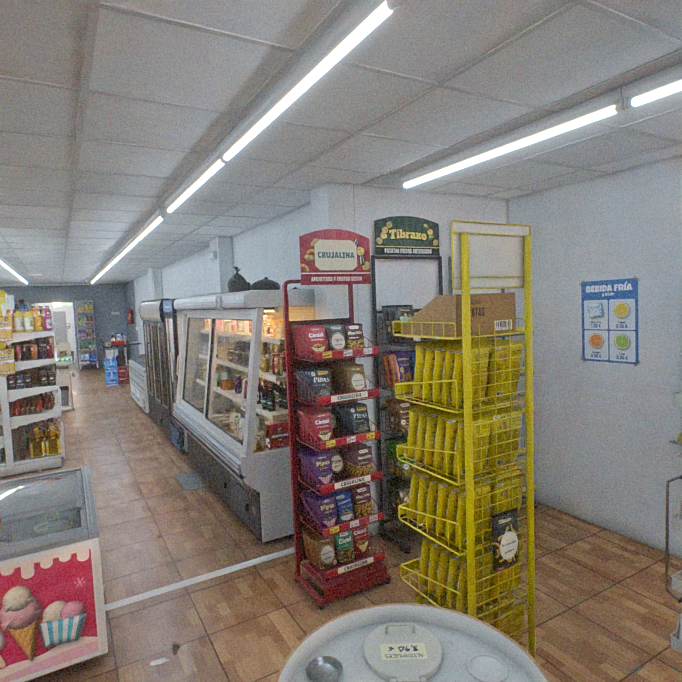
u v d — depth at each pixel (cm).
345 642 127.2
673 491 324.4
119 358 1195.4
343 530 289.0
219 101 199.8
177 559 347.3
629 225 337.0
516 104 213.9
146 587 314.0
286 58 167.0
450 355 159.0
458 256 151.0
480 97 206.2
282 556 346.0
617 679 225.0
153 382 734.7
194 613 285.5
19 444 616.1
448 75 184.6
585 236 365.3
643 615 268.5
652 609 273.2
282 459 365.5
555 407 398.1
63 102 194.9
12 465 539.2
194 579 319.7
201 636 265.3
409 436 179.7
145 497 463.9
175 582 318.5
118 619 282.7
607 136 264.5
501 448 165.9
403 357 356.9
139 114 209.9
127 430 723.3
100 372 1412.5
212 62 167.6
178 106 202.1
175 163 283.4
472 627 127.4
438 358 163.6
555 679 226.4
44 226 474.3
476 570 160.1
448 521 161.2
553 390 398.6
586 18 149.6
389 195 365.0
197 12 138.9
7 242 566.8
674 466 140.8
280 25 147.1
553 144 275.1
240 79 181.1
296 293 365.1
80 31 146.1
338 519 298.4
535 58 173.7
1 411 547.1
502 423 165.3
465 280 149.1
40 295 1453.0
